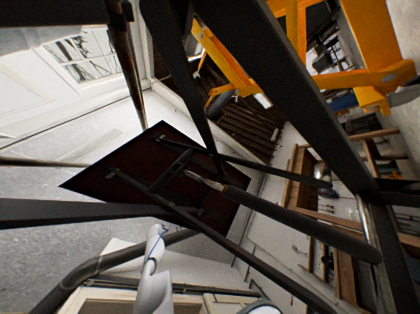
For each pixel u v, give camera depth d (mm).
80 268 1074
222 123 5453
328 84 359
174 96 2672
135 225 1998
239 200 219
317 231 181
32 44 259
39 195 1545
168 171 283
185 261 2090
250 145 4868
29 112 1456
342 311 1442
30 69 1186
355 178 201
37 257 1427
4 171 1449
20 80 927
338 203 2242
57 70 1338
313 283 1754
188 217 201
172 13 91
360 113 1762
